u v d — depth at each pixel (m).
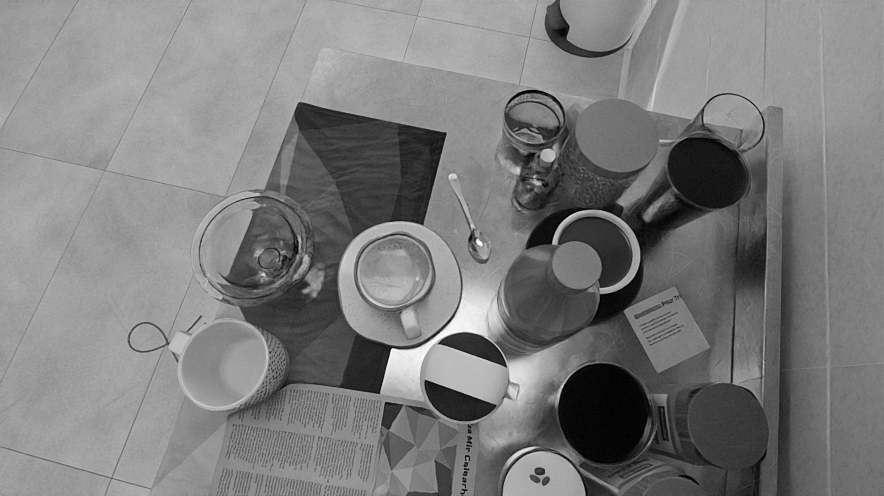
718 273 0.600
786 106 0.675
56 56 1.738
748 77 0.806
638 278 0.576
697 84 1.029
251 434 0.536
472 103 0.674
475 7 1.820
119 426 1.347
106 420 1.351
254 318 0.577
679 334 0.575
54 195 1.566
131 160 1.608
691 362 0.566
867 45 0.538
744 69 0.827
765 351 0.511
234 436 0.534
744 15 0.871
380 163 0.643
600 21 1.603
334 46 1.759
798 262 0.578
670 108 1.172
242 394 0.542
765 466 0.476
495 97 0.678
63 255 1.502
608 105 0.534
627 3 1.524
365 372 0.558
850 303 0.484
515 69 1.733
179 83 1.704
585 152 0.515
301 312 0.580
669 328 0.577
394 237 0.536
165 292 1.468
